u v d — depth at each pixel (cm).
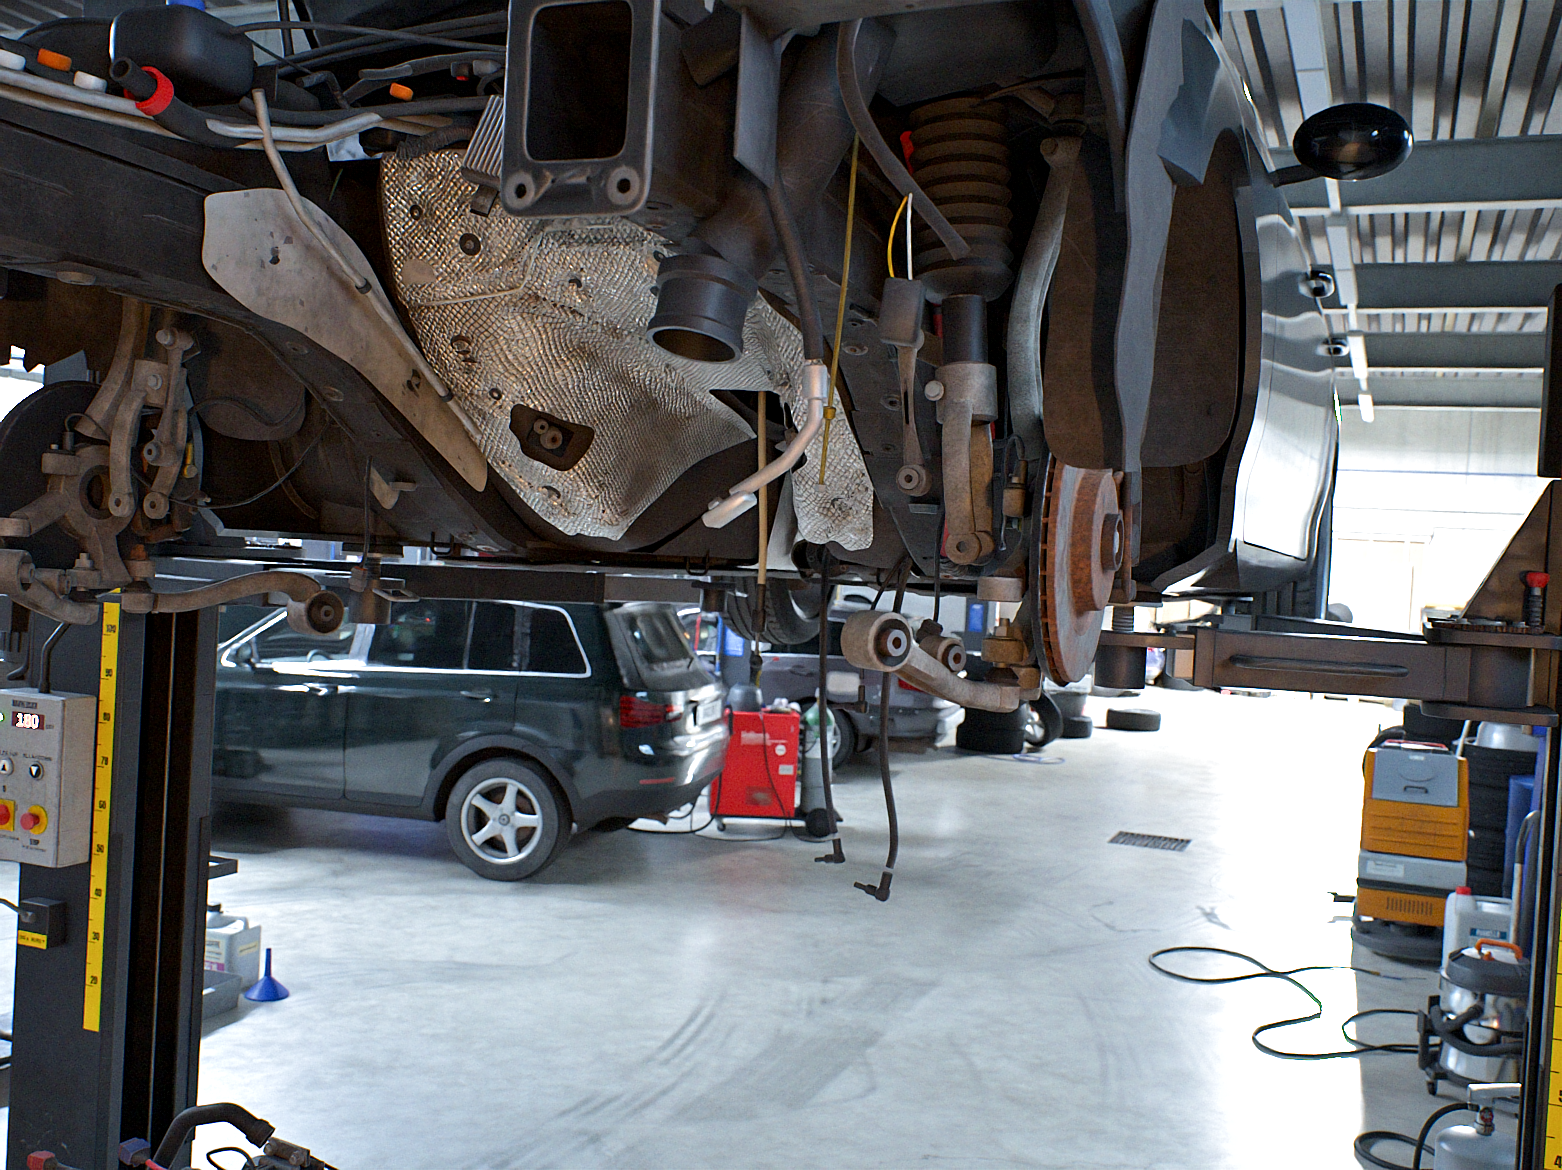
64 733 329.9
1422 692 224.2
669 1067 535.3
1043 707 1522.7
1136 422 127.1
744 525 317.1
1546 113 968.7
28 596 207.0
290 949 657.2
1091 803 1200.7
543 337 245.3
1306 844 1068.3
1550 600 233.9
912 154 178.8
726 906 782.6
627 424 265.3
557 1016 585.6
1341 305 1398.8
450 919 724.1
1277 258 231.8
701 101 133.5
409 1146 453.5
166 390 224.0
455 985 618.3
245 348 266.2
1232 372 199.6
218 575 307.8
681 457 281.0
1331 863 1000.8
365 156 272.5
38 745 331.0
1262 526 261.0
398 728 820.4
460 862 851.6
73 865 340.3
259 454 284.6
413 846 887.8
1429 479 2482.8
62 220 182.7
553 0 125.1
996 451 220.2
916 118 178.8
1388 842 753.7
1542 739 661.4
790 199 138.9
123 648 336.0
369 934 688.9
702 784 875.1
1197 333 201.2
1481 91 954.1
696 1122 485.4
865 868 898.7
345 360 229.7
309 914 718.4
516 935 701.7
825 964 682.2
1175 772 1419.9
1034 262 175.4
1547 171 975.6
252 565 301.9
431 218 232.9
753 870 875.0
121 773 337.6
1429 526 2462.2
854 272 172.5
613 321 247.6
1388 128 261.9
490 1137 463.8
